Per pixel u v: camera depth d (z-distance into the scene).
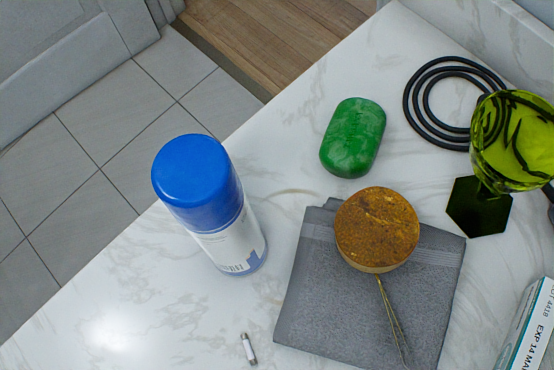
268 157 0.580
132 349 0.520
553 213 0.495
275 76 1.644
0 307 1.467
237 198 0.395
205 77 1.675
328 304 0.497
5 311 1.461
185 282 0.540
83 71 1.641
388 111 0.585
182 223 0.398
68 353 0.524
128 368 0.513
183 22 1.766
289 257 0.537
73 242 1.518
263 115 0.600
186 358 0.511
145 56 1.735
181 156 0.370
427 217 0.536
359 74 0.606
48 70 1.542
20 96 1.545
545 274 0.498
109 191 1.565
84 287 0.549
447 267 0.497
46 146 1.653
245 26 1.732
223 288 0.533
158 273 0.546
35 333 0.536
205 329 0.520
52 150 1.644
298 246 0.518
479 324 0.489
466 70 0.588
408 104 0.585
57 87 1.620
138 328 0.527
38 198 1.586
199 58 1.704
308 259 0.512
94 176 1.590
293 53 1.669
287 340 0.487
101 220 1.533
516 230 0.519
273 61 1.666
